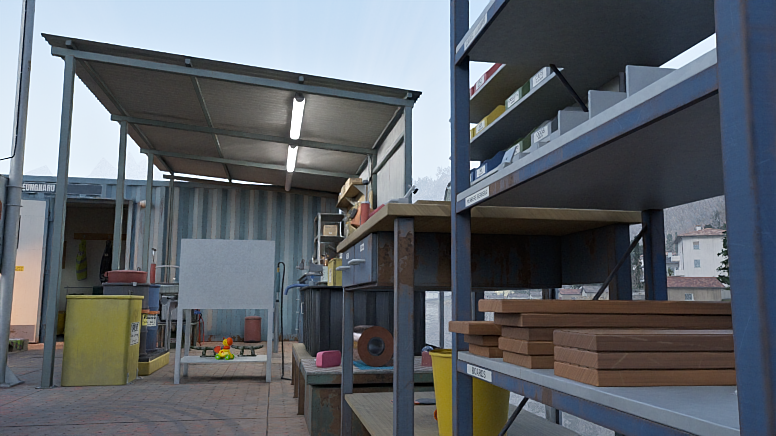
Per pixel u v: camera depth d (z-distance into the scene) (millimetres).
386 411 2311
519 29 1436
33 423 3249
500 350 1325
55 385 4606
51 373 4562
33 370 5680
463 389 1483
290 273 9916
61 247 4680
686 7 1331
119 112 6672
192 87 5637
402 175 5551
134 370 4994
